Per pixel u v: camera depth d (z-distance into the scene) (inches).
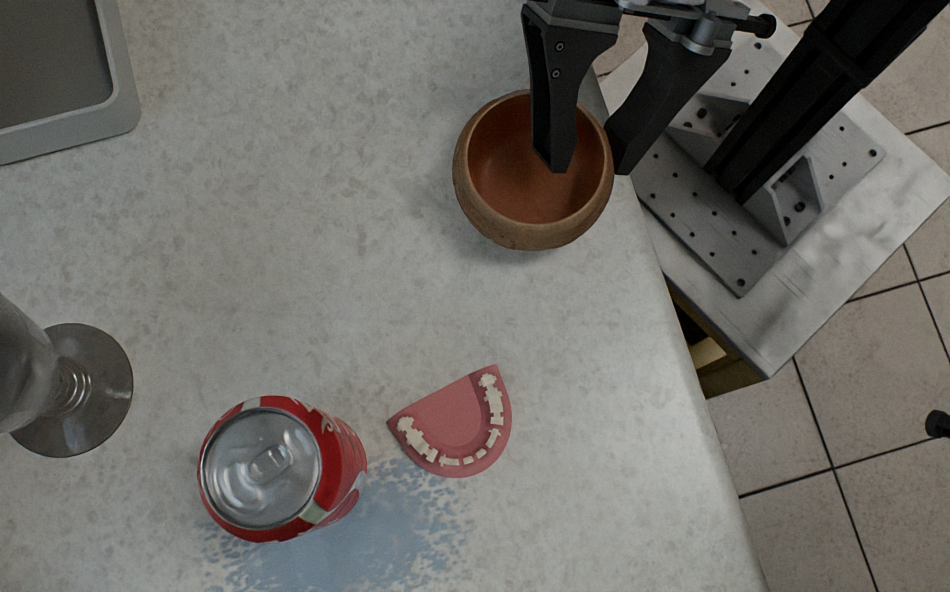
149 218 19.67
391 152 20.09
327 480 14.21
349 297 19.38
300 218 19.73
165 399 18.84
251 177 19.91
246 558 18.18
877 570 52.62
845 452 54.03
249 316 19.25
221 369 19.00
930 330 55.72
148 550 18.20
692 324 46.36
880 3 22.97
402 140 20.16
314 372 19.02
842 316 55.80
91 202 19.72
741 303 36.78
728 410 54.44
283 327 19.21
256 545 18.26
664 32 17.34
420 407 18.80
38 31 19.83
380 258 19.57
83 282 19.34
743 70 38.54
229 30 20.65
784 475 53.68
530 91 17.71
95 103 19.50
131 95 19.45
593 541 18.40
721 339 37.40
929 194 37.93
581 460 18.74
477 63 20.59
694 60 17.68
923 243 56.90
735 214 37.17
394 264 19.55
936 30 60.06
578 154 19.64
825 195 37.42
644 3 15.67
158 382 18.92
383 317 19.30
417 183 19.95
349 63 20.53
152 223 19.65
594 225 19.82
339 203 19.82
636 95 18.69
